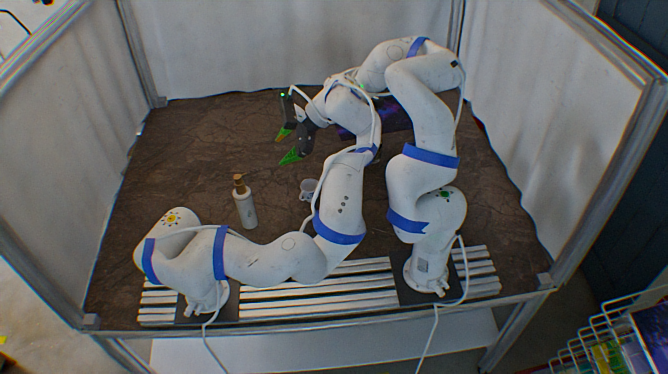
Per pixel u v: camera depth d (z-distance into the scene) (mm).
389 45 886
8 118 816
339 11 1655
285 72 1836
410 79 772
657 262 1388
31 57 847
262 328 1068
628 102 769
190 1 1542
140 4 1516
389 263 1145
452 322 1587
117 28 1472
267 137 1627
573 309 1825
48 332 1780
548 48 1056
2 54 2197
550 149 1128
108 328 1042
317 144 1585
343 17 1676
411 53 882
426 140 813
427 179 814
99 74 1347
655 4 1235
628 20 1402
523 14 1168
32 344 1722
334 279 1113
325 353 1517
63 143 1101
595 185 932
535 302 1173
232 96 1857
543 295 1151
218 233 827
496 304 1139
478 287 1075
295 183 1438
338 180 817
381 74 916
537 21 1106
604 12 1531
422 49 897
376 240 1253
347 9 1652
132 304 1102
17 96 858
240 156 1550
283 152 1558
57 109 1066
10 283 1984
